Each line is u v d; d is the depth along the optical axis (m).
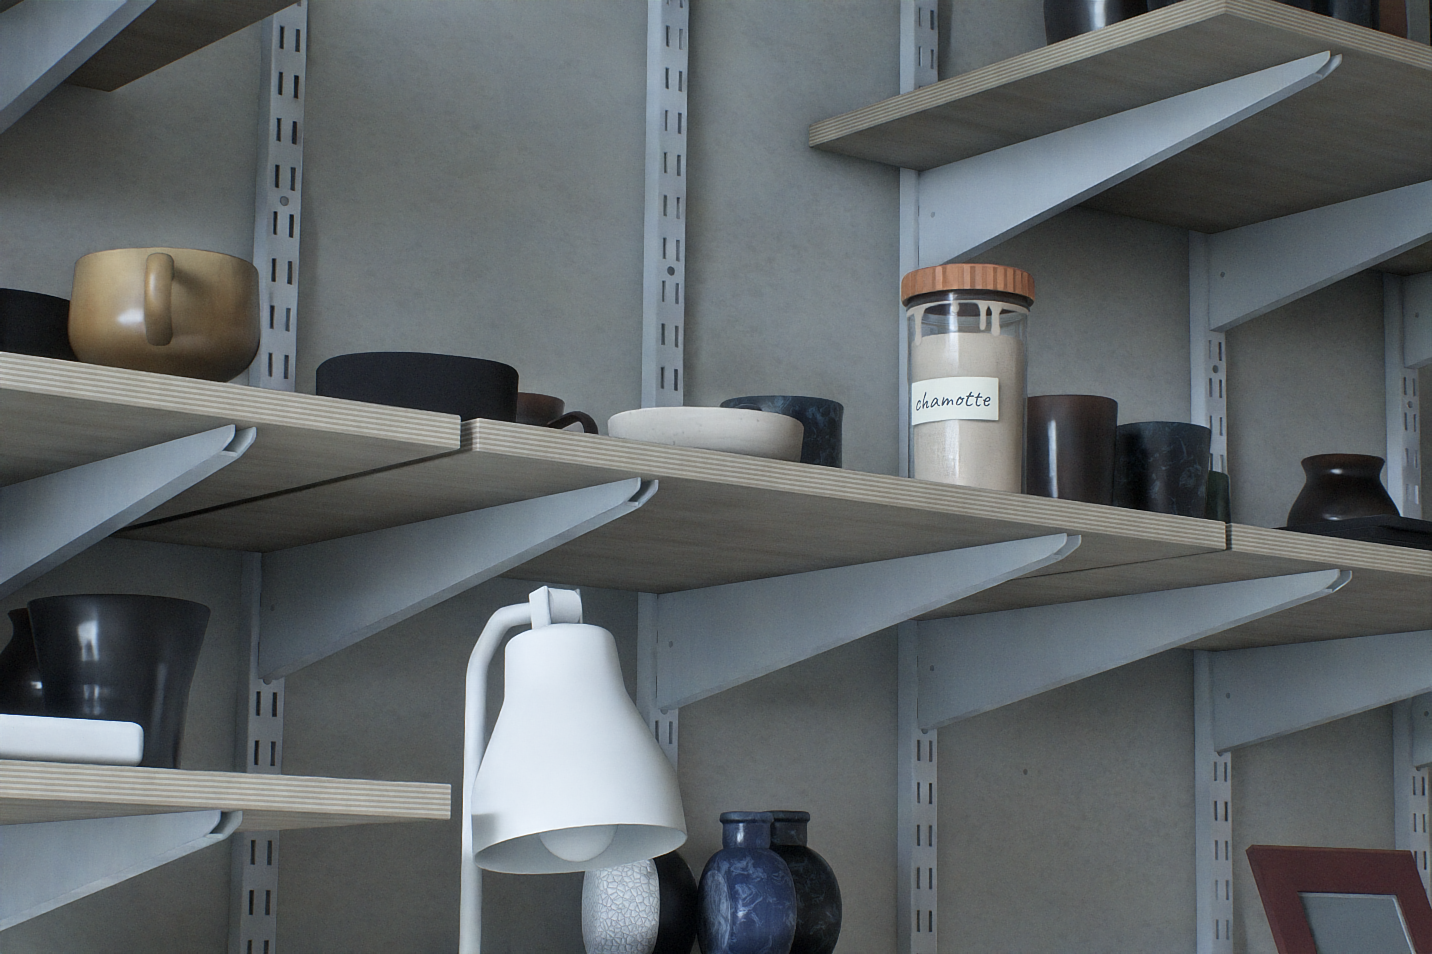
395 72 2.167
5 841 1.720
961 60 2.496
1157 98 2.221
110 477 1.663
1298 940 2.214
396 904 2.089
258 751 2.022
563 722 1.648
